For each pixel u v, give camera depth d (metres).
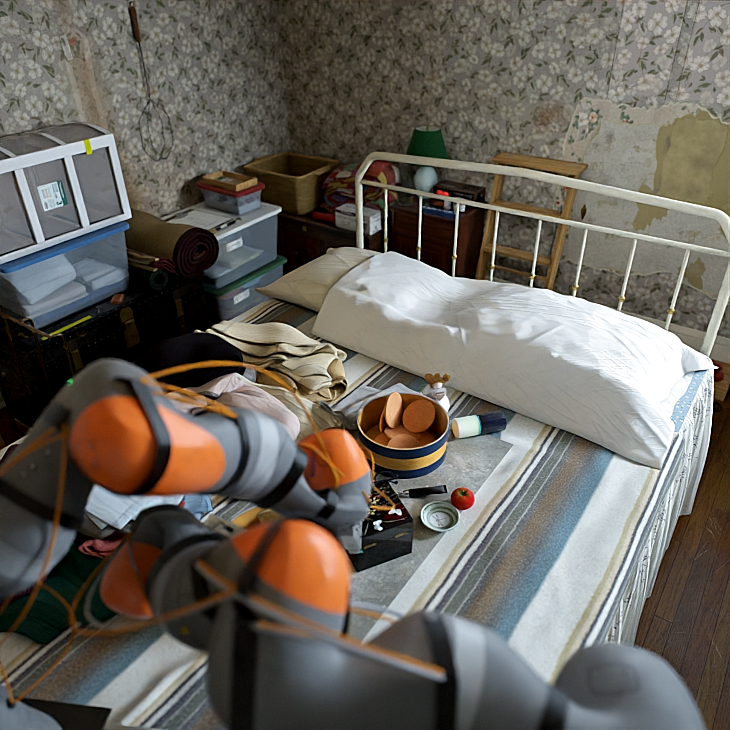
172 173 3.481
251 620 0.637
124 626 0.705
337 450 1.050
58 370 2.650
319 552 0.686
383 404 1.811
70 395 0.813
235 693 0.621
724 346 3.143
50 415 0.820
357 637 1.279
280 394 1.862
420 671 0.632
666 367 1.922
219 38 3.462
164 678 1.215
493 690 0.653
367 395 1.970
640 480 1.649
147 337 2.985
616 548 1.465
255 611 0.645
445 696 0.642
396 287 2.265
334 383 1.971
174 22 3.209
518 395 1.889
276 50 3.826
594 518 1.542
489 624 1.301
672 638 1.981
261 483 0.937
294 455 0.971
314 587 0.662
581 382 1.807
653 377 1.843
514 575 1.401
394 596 1.359
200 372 1.909
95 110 3.010
